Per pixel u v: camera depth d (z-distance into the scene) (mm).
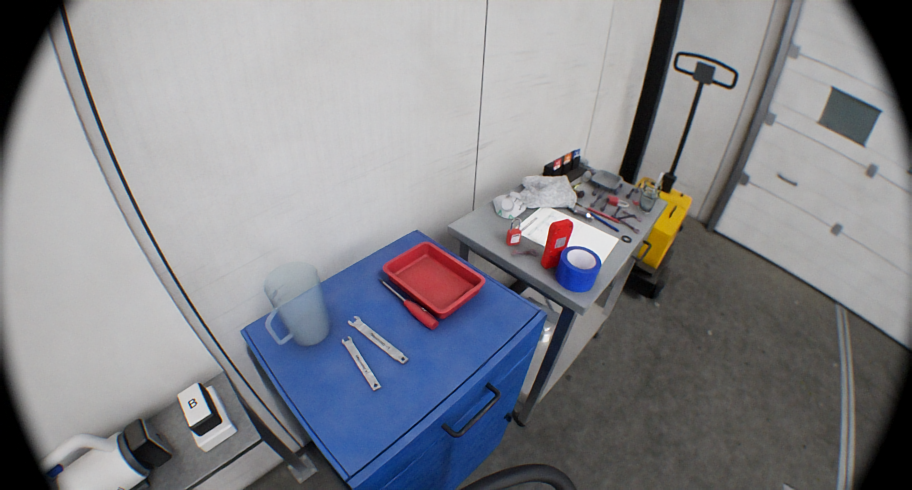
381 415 600
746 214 2498
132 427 541
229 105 608
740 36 1942
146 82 461
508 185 1592
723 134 2416
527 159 1607
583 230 1138
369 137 921
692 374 1694
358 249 1097
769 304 2101
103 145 449
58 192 378
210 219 690
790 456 1244
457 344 730
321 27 662
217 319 811
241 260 799
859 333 1831
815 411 1413
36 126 312
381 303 807
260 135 693
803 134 1884
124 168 498
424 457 675
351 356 693
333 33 690
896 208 1499
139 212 559
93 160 409
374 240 1131
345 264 1084
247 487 1187
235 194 712
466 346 726
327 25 669
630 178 2913
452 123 1130
